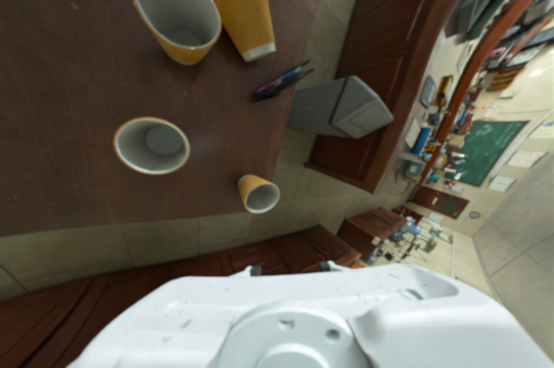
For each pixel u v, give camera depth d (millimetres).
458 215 5249
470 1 683
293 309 51
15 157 181
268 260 1595
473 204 4877
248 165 419
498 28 1655
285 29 307
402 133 937
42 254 781
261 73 329
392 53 951
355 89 764
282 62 342
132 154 210
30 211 208
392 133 983
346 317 55
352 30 1209
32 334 673
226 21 213
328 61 1342
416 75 831
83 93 190
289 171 1697
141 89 230
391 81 979
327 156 1500
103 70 192
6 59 154
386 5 944
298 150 1634
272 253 1738
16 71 158
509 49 1932
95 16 168
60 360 619
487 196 4566
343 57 1314
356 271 99
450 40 823
